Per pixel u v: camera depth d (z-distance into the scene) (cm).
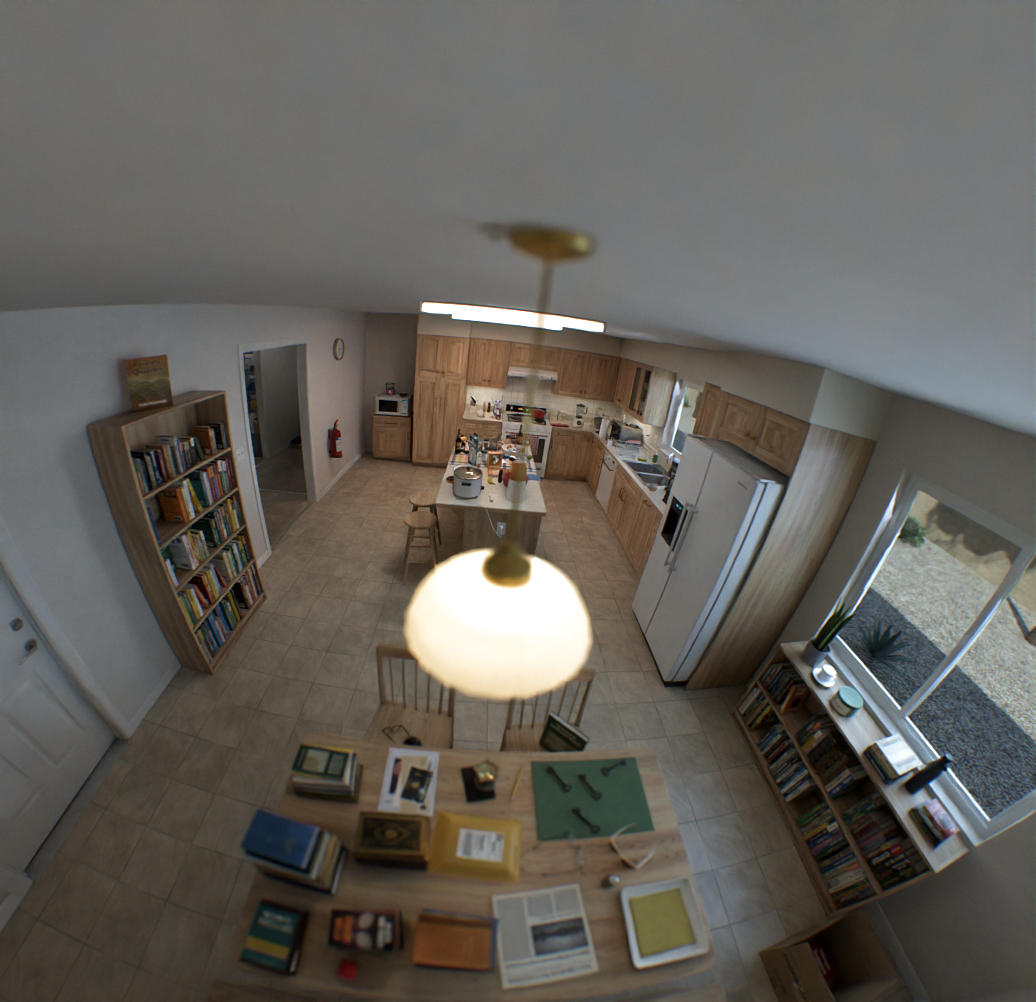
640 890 86.3
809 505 185.8
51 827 86.7
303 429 415.3
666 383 444.5
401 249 64.5
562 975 62.5
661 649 264.3
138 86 9.6
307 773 101.1
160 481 165.8
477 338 543.5
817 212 20.3
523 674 62.3
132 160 16.7
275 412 570.0
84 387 125.7
